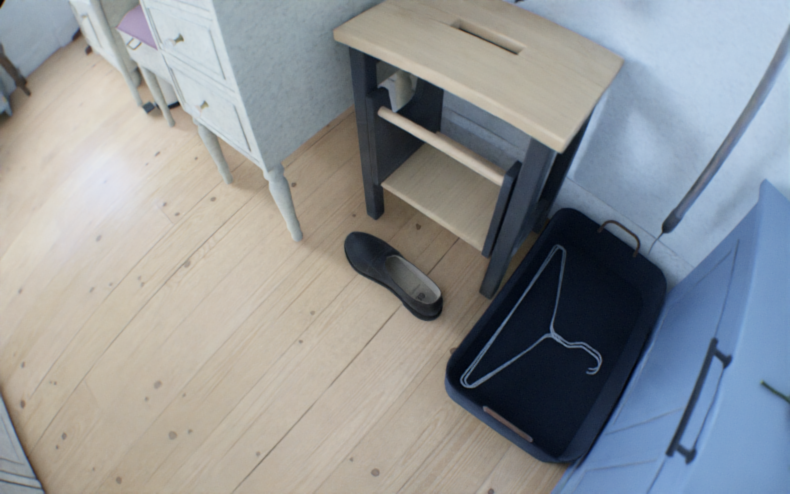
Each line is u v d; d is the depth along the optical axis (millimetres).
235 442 749
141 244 972
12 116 1352
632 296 908
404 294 859
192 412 773
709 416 333
